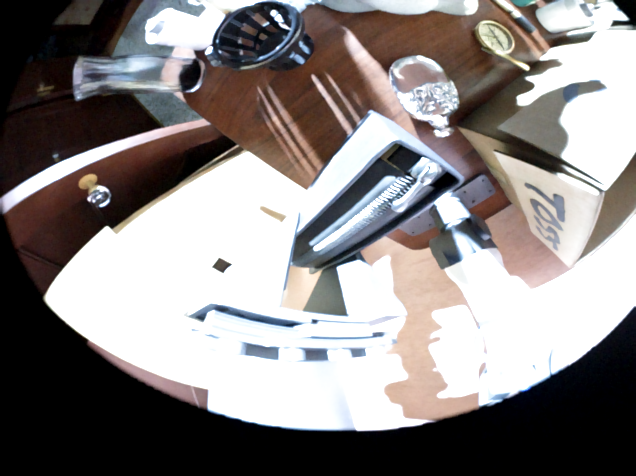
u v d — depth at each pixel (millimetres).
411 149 58
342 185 73
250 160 631
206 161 717
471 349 91
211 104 253
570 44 79
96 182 166
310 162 290
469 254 172
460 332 141
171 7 518
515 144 117
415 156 61
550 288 102
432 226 324
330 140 268
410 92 194
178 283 170
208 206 379
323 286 94
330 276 99
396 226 80
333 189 84
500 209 301
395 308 63
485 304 101
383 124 89
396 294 325
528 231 227
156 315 93
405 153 63
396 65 189
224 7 124
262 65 144
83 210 145
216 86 236
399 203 60
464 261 161
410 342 171
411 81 190
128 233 182
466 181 275
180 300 147
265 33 172
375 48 193
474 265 147
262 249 62
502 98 177
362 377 107
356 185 73
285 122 260
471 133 198
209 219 354
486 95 202
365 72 213
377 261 481
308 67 215
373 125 104
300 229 87
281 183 653
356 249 93
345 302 73
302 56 193
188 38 147
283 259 63
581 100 59
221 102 251
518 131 107
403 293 316
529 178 109
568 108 70
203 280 227
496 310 86
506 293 96
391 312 58
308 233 91
